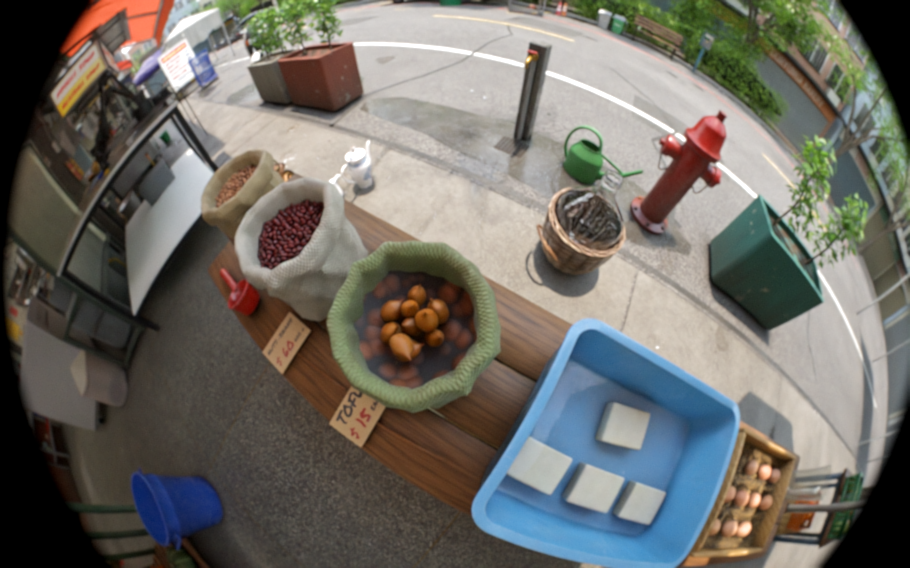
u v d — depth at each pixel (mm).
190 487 413
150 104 476
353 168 1114
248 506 542
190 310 913
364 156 1135
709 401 289
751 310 928
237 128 1738
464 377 253
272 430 727
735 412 258
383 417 409
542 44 939
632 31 4970
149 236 869
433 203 1219
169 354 784
